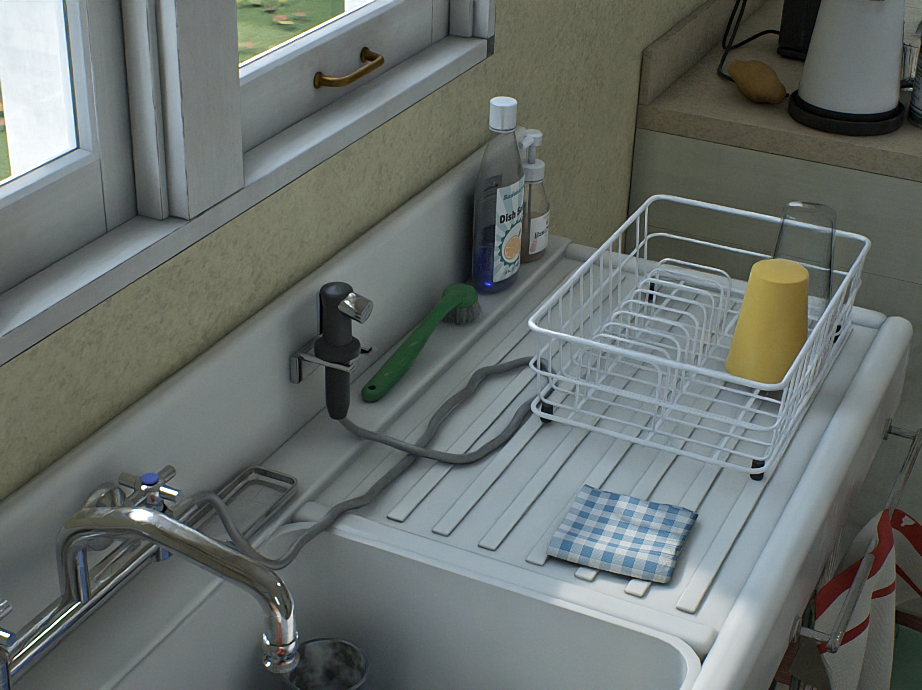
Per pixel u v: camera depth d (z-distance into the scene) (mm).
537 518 1455
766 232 2429
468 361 1721
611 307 1851
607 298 1872
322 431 1554
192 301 1373
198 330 1393
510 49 1906
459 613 1379
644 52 2390
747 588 1351
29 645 1107
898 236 2335
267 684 1441
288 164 1471
